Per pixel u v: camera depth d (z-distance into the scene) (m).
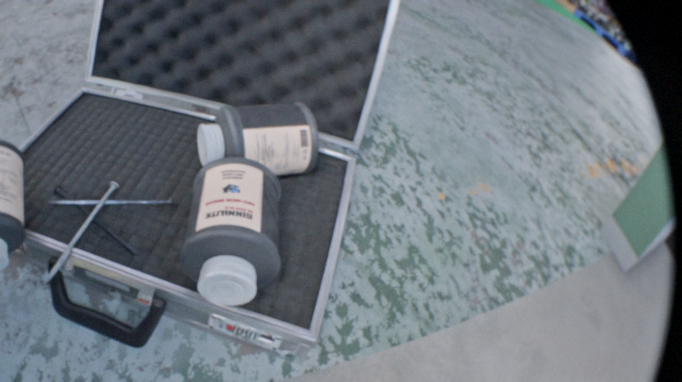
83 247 0.439
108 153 0.531
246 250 0.355
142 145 0.543
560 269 0.528
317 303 0.407
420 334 0.455
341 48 0.496
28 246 0.451
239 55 0.542
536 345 0.442
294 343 0.402
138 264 0.430
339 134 0.558
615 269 0.538
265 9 0.500
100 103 0.601
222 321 0.413
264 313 0.404
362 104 0.518
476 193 0.619
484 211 0.593
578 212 0.627
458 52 1.026
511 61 1.100
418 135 0.702
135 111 0.590
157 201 0.471
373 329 0.458
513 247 0.550
